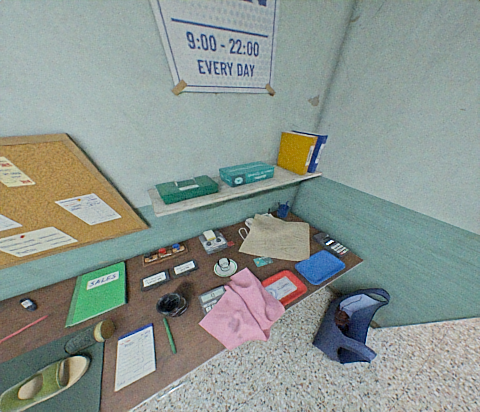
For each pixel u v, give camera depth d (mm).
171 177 623
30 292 674
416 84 476
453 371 937
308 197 1066
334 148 770
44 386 418
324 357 990
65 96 368
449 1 379
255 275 735
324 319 1123
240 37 433
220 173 650
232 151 669
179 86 444
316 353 1006
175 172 617
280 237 935
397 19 452
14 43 298
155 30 363
